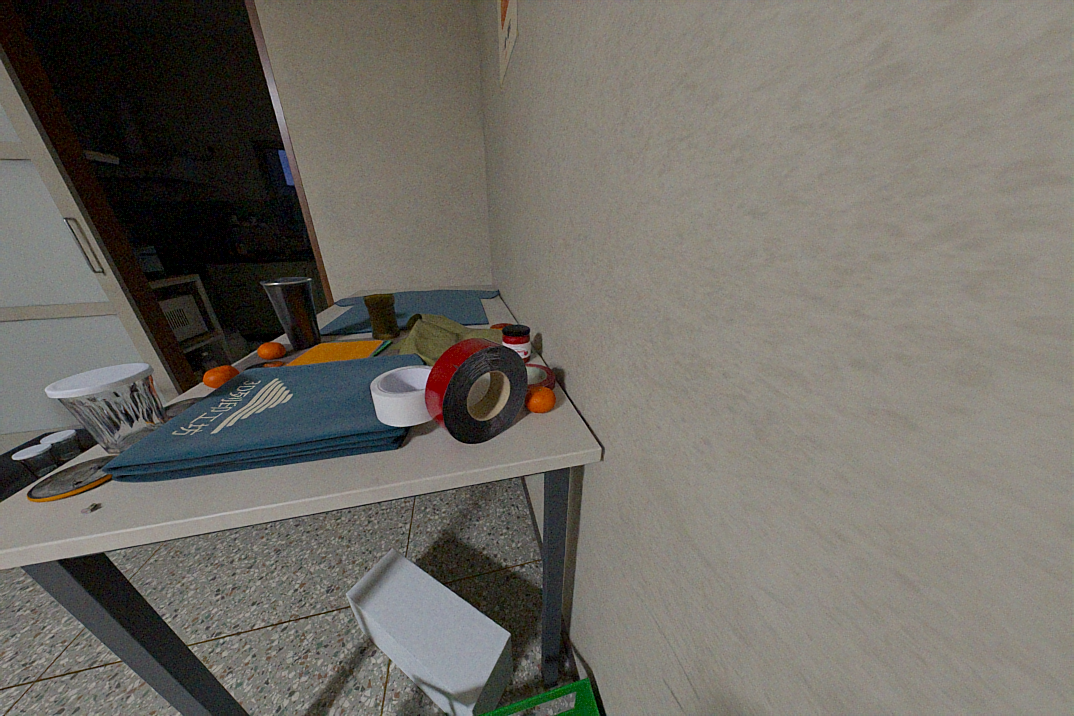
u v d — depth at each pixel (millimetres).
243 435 385
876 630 142
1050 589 95
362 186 1470
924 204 114
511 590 951
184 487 354
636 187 296
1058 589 94
